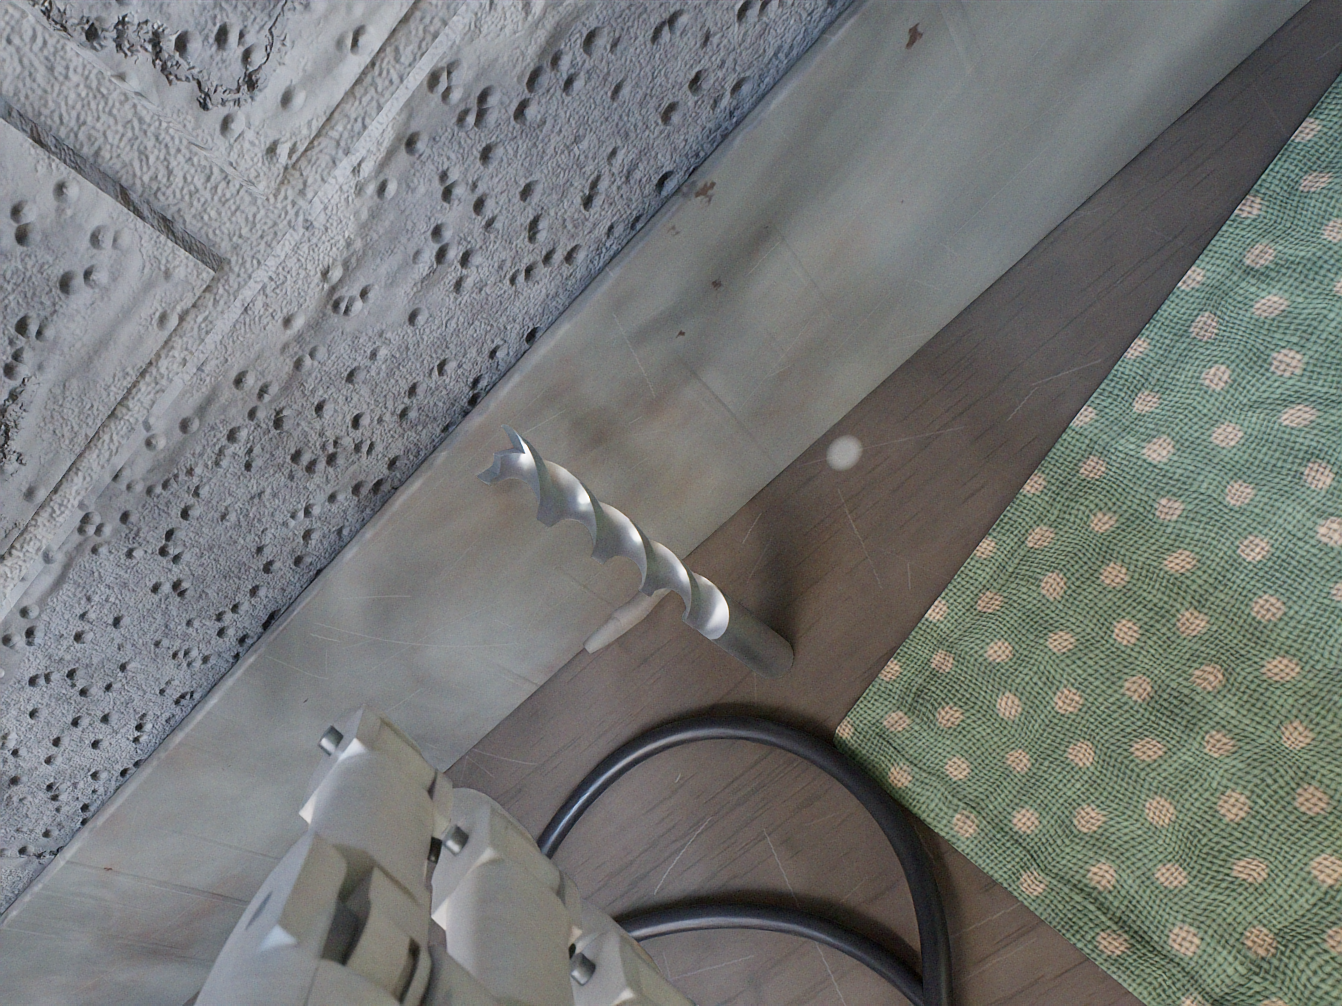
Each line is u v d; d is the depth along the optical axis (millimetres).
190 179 207
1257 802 215
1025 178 252
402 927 99
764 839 280
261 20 188
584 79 215
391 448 267
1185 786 223
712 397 271
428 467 260
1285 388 227
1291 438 225
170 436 245
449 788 137
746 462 292
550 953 119
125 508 255
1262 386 230
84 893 341
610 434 269
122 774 324
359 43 195
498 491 272
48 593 266
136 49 185
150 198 207
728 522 308
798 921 265
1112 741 234
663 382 262
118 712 304
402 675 312
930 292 268
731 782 290
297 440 256
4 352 216
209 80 192
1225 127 247
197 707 299
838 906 264
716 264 242
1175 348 243
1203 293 242
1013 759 245
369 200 219
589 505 220
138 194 206
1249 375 232
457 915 129
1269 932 209
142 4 180
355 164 213
